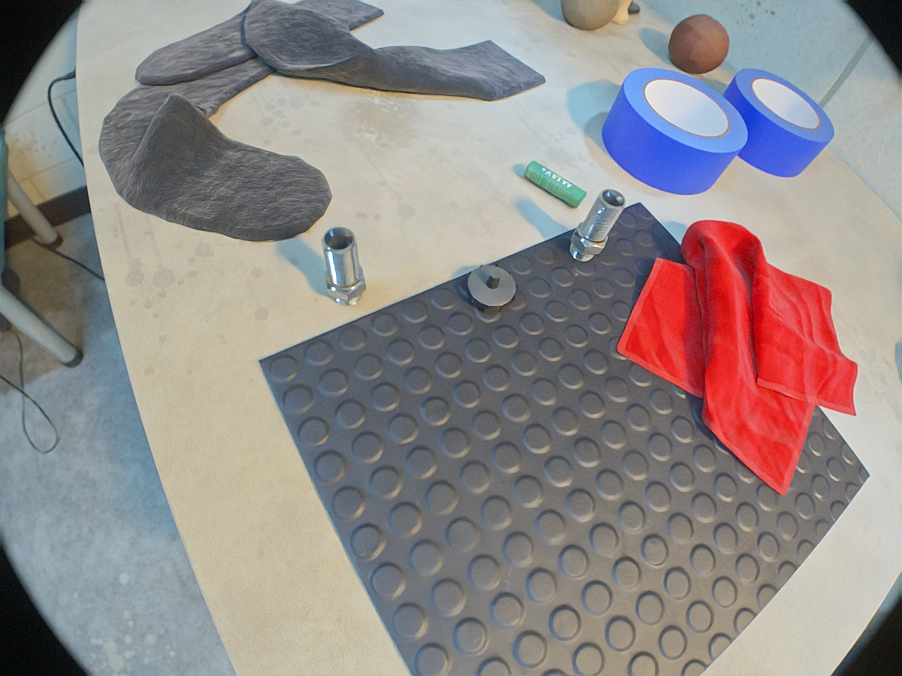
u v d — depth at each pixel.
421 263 0.292
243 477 0.214
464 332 0.268
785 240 0.362
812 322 0.313
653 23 0.531
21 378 0.985
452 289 0.282
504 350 0.267
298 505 0.212
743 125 0.352
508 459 0.236
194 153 0.291
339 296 0.253
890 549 0.242
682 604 0.212
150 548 0.878
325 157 0.325
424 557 0.207
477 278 0.276
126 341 0.237
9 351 1.014
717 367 0.263
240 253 0.275
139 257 0.263
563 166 0.359
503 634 0.196
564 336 0.278
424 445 0.233
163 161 0.277
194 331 0.246
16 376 0.989
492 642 0.194
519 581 0.208
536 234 0.319
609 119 0.371
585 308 0.290
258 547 0.200
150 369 0.232
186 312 0.251
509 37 0.450
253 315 0.256
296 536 0.206
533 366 0.264
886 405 0.296
